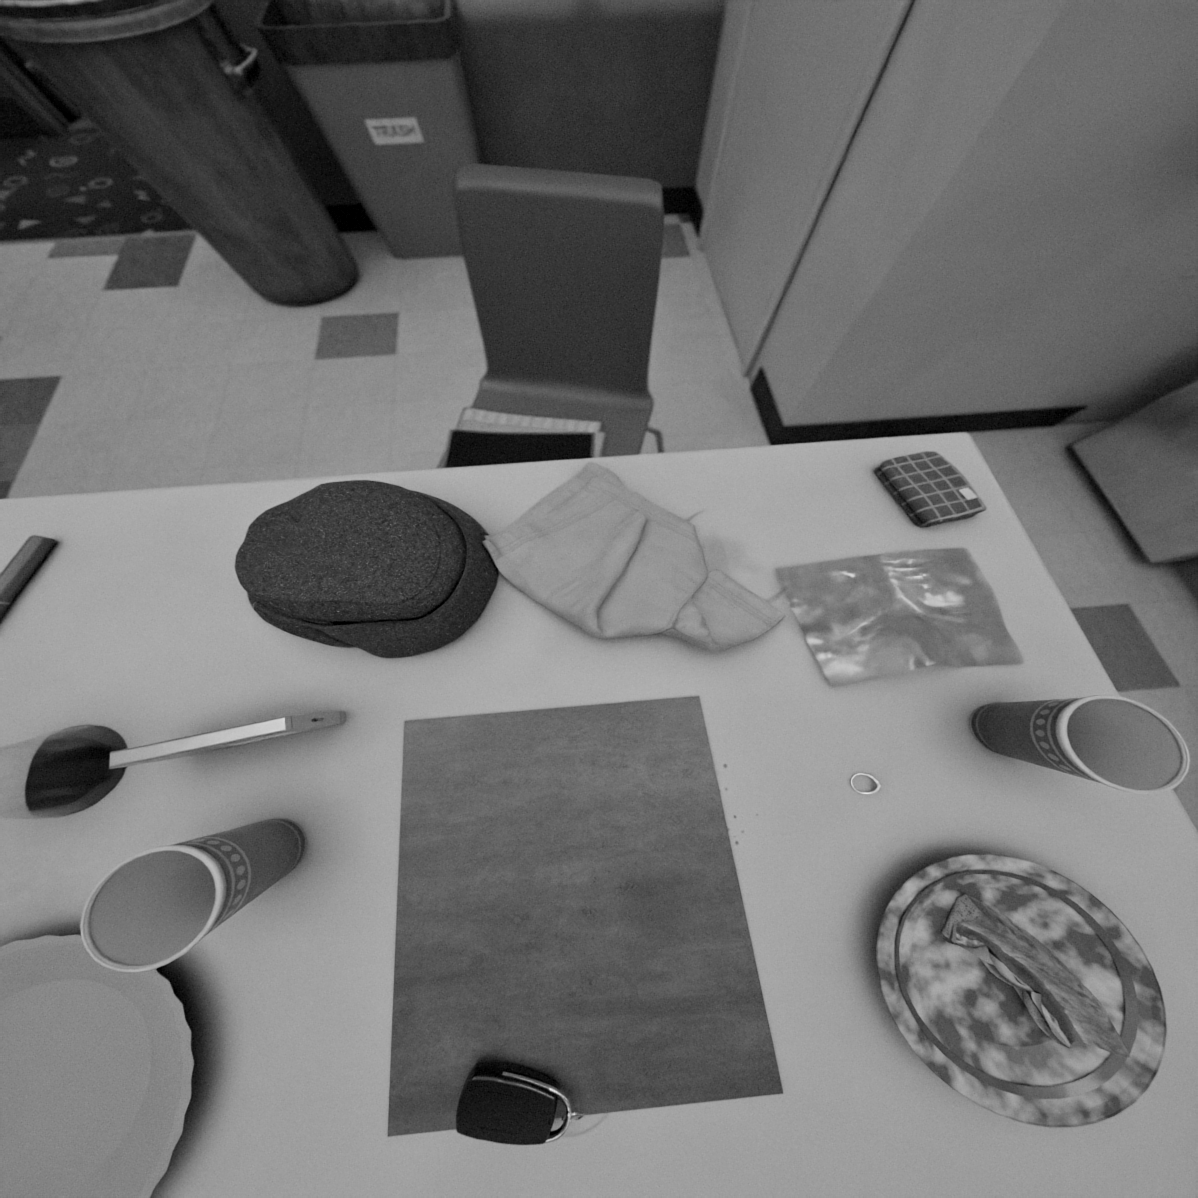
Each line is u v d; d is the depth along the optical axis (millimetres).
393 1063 256
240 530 395
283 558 306
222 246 1352
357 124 1261
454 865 293
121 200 1833
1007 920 269
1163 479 1075
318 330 1528
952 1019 260
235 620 362
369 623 317
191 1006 267
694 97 1424
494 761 318
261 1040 261
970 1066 245
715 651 328
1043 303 869
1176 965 272
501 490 410
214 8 988
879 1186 237
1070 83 533
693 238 1714
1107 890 288
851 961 274
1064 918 276
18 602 369
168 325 1541
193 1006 267
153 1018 260
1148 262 795
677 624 342
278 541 323
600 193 539
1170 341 1011
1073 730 300
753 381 1375
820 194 897
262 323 1543
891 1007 252
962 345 968
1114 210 694
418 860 295
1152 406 1076
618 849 297
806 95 921
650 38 1285
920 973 268
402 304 1577
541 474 417
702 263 1656
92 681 344
